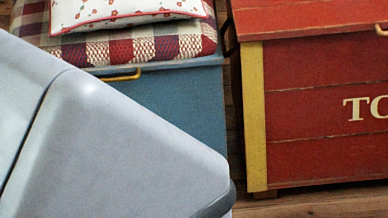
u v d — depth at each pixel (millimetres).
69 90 941
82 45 1921
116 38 1929
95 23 1887
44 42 1933
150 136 1020
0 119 981
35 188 942
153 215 1070
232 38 2171
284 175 2081
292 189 2144
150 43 1919
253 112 1985
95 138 962
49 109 946
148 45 1919
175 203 1090
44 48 1922
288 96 1975
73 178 960
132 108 996
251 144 2027
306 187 2146
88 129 951
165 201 1076
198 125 2018
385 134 2042
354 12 1914
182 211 1105
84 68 1925
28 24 1996
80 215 986
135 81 1953
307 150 2050
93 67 1925
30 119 958
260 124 2002
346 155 2064
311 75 1952
